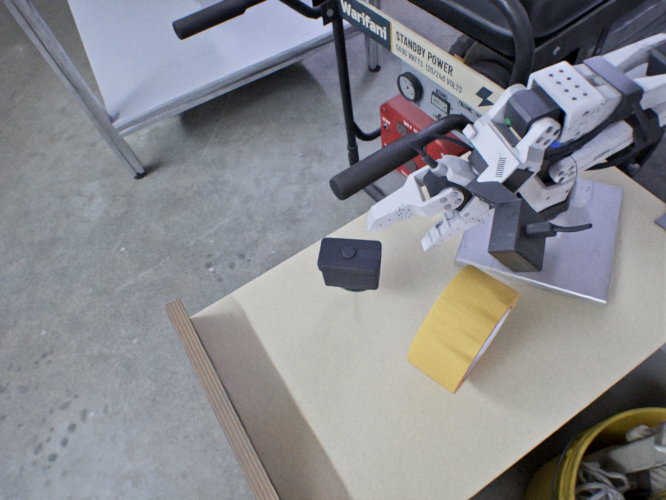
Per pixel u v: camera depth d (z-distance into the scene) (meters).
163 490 1.051
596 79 0.358
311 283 0.532
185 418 1.131
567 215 0.499
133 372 1.209
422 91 0.903
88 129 1.737
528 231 0.325
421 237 0.547
